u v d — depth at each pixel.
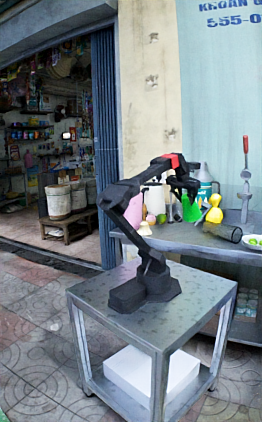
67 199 3.239
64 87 6.050
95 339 1.563
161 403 0.707
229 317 0.973
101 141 2.183
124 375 0.996
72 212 3.505
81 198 3.498
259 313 1.383
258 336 1.192
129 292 0.840
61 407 1.043
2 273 2.461
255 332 1.227
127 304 0.807
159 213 1.554
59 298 2.044
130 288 0.865
